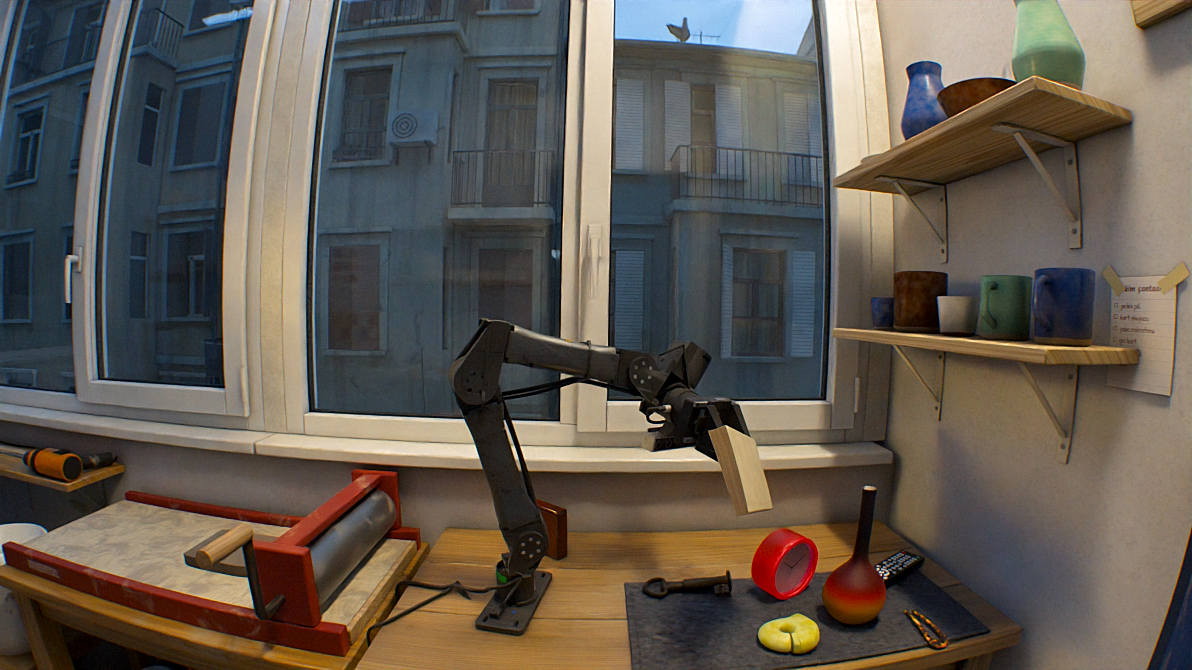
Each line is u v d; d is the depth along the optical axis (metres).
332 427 1.099
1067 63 0.470
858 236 1.097
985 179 0.791
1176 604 0.355
